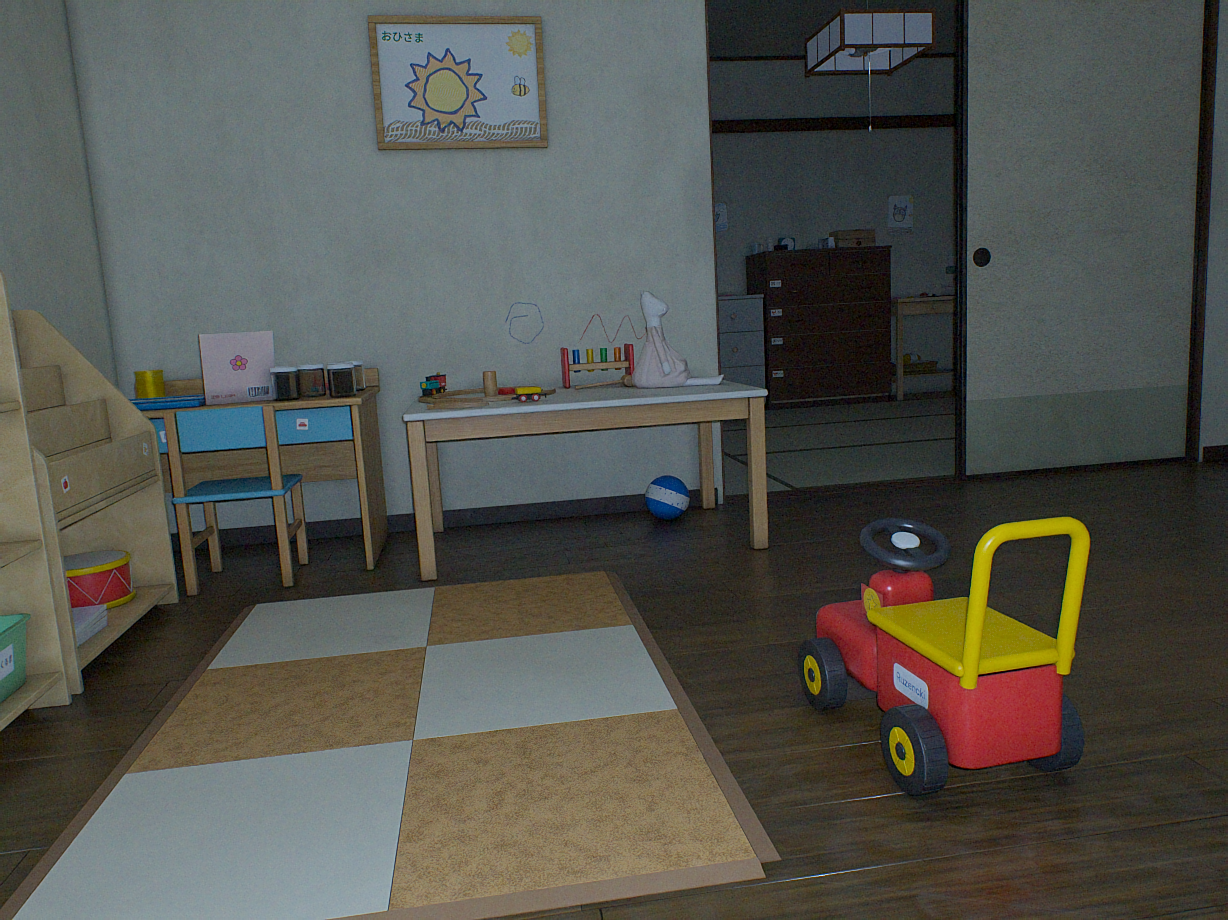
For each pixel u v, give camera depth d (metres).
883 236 6.584
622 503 3.206
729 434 5.056
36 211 2.436
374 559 2.650
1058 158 3.301
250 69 2.827
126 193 2.825
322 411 2.542
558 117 2.986
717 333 3.167
